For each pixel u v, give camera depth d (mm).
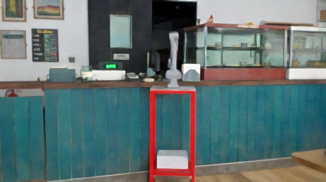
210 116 3024
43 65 4675
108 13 4830
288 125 3298
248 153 3184
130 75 2906
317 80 3332
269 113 3217
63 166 2654
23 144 2555
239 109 3109
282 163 3353
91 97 2670
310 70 3416
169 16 12751
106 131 2735
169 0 5152
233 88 3068
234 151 3134
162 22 14981
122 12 4892
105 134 2735
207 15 5378
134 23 4962
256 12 5652
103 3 4795
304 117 3350
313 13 6020
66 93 2608
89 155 2710
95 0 4757
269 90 3192
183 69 2966
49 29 4643
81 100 2648
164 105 2873
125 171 2819
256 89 3145
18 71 4581
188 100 2939
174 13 12602
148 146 2862
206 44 3029
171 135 2929
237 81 3052
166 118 2890
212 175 3106
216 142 3067
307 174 3154
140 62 5047
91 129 2695
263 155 3244
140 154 2851
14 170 2551
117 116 2751
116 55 4921
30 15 4561
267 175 3125
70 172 2676
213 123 3039
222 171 3147
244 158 3176
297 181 2968
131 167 2832
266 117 3210
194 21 5398
